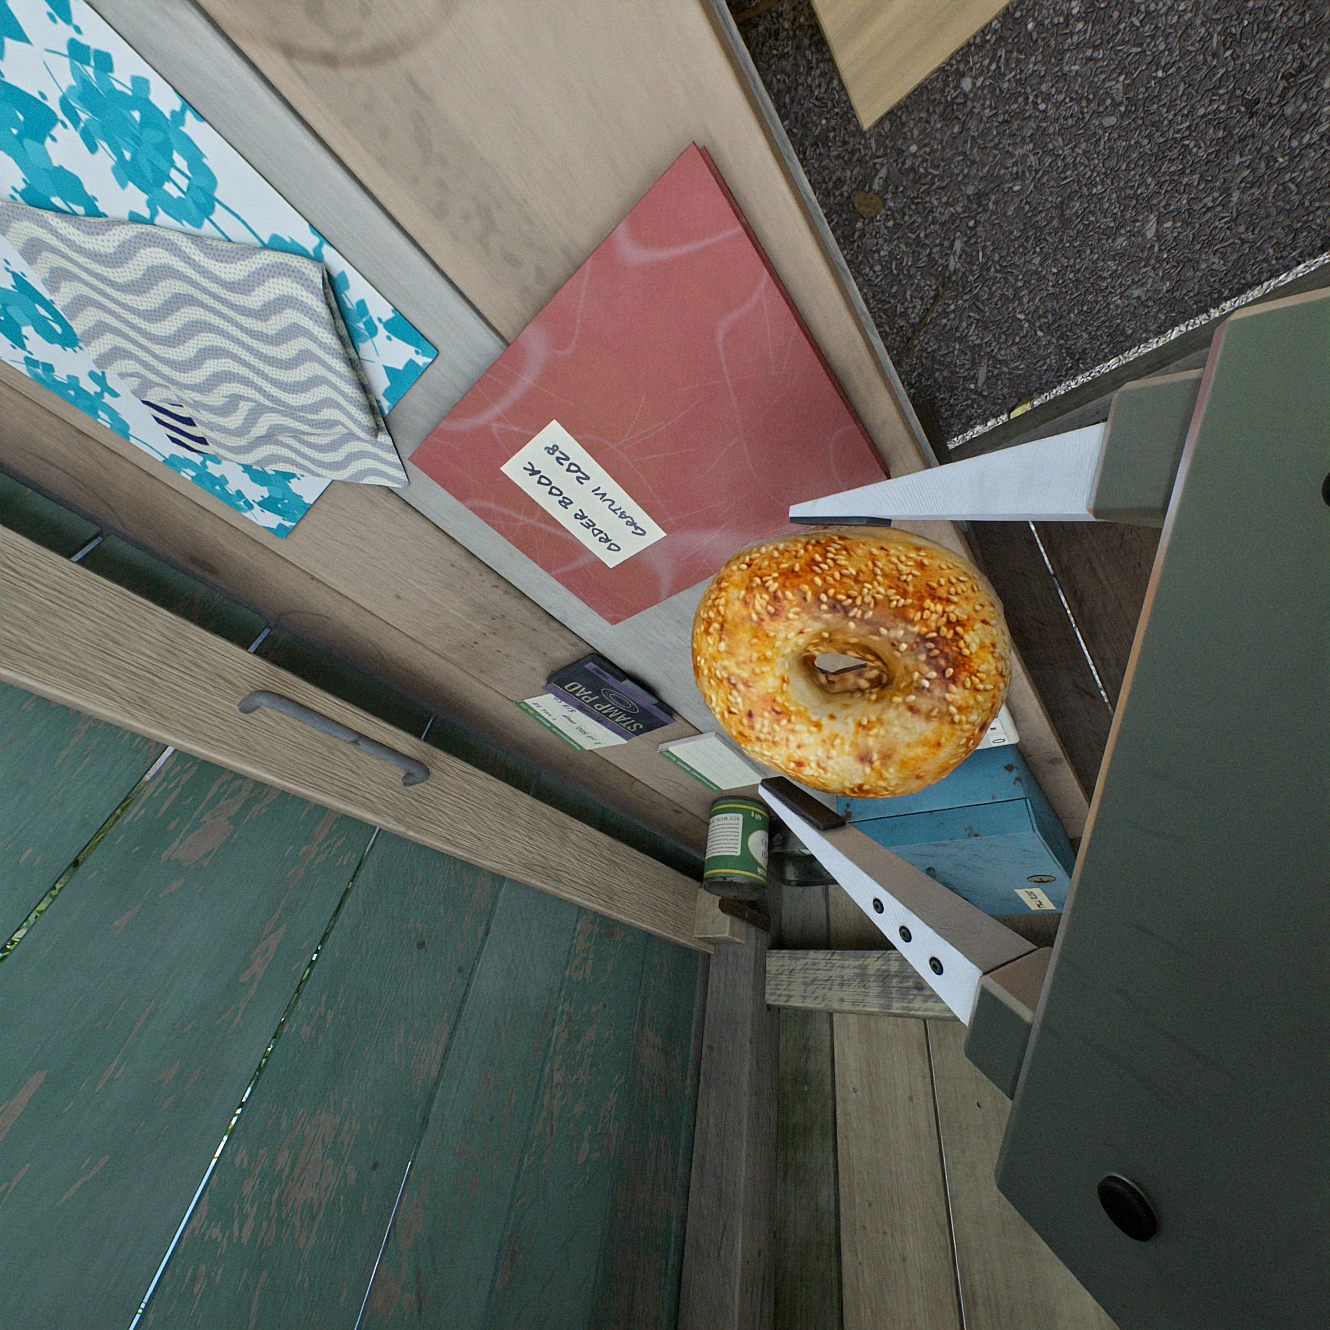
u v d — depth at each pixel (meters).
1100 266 0.956
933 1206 0.568
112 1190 0.331
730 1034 0.721
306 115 0.218
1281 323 0.056
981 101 0.821
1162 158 0.842
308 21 0.198
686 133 0.208
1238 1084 0.061
